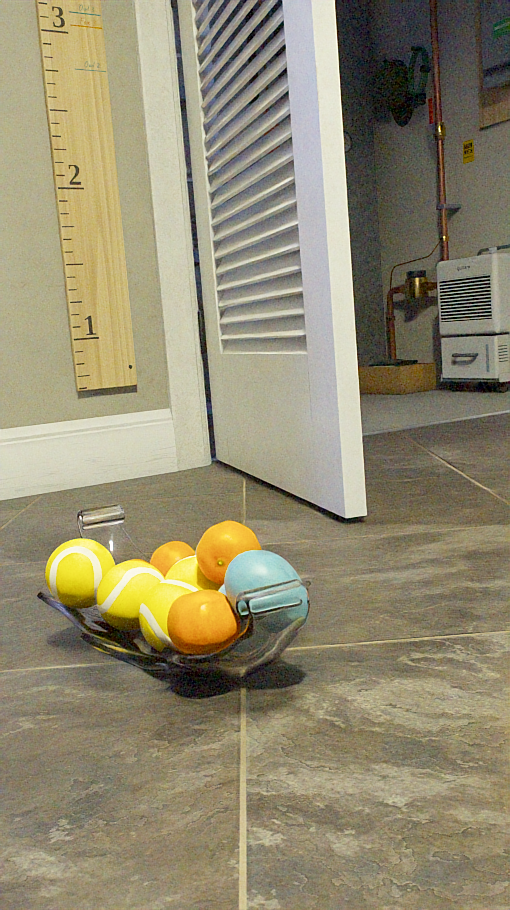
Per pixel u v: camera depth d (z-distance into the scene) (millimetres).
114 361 1858
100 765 623
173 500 1609
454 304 3286
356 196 3779
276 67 1375
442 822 519
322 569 1078
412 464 1795
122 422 1884
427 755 600
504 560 1053
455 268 3257
